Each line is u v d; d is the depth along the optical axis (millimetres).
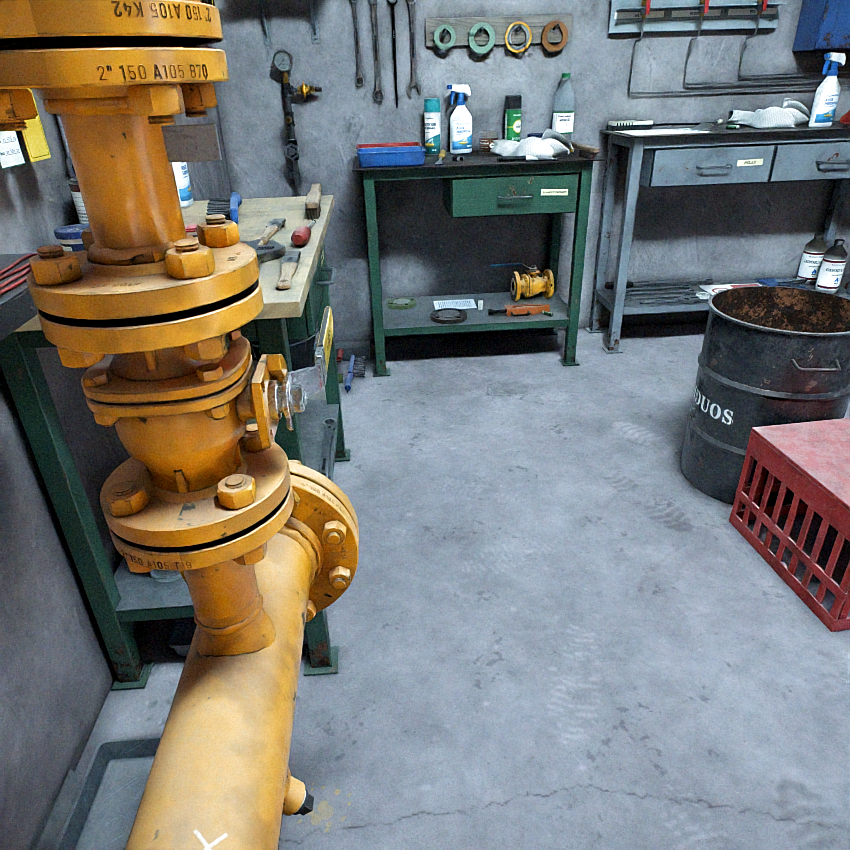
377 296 2489
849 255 2974
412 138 2608
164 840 456
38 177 1151
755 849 1006
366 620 1454
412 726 1214
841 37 2396
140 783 1130
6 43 363
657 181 2455
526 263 2887
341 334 2988
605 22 2460
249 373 500
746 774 1112
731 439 1718
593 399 2394
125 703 1279
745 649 1350
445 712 1239
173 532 477
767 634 1384
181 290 403
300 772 1140
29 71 332
